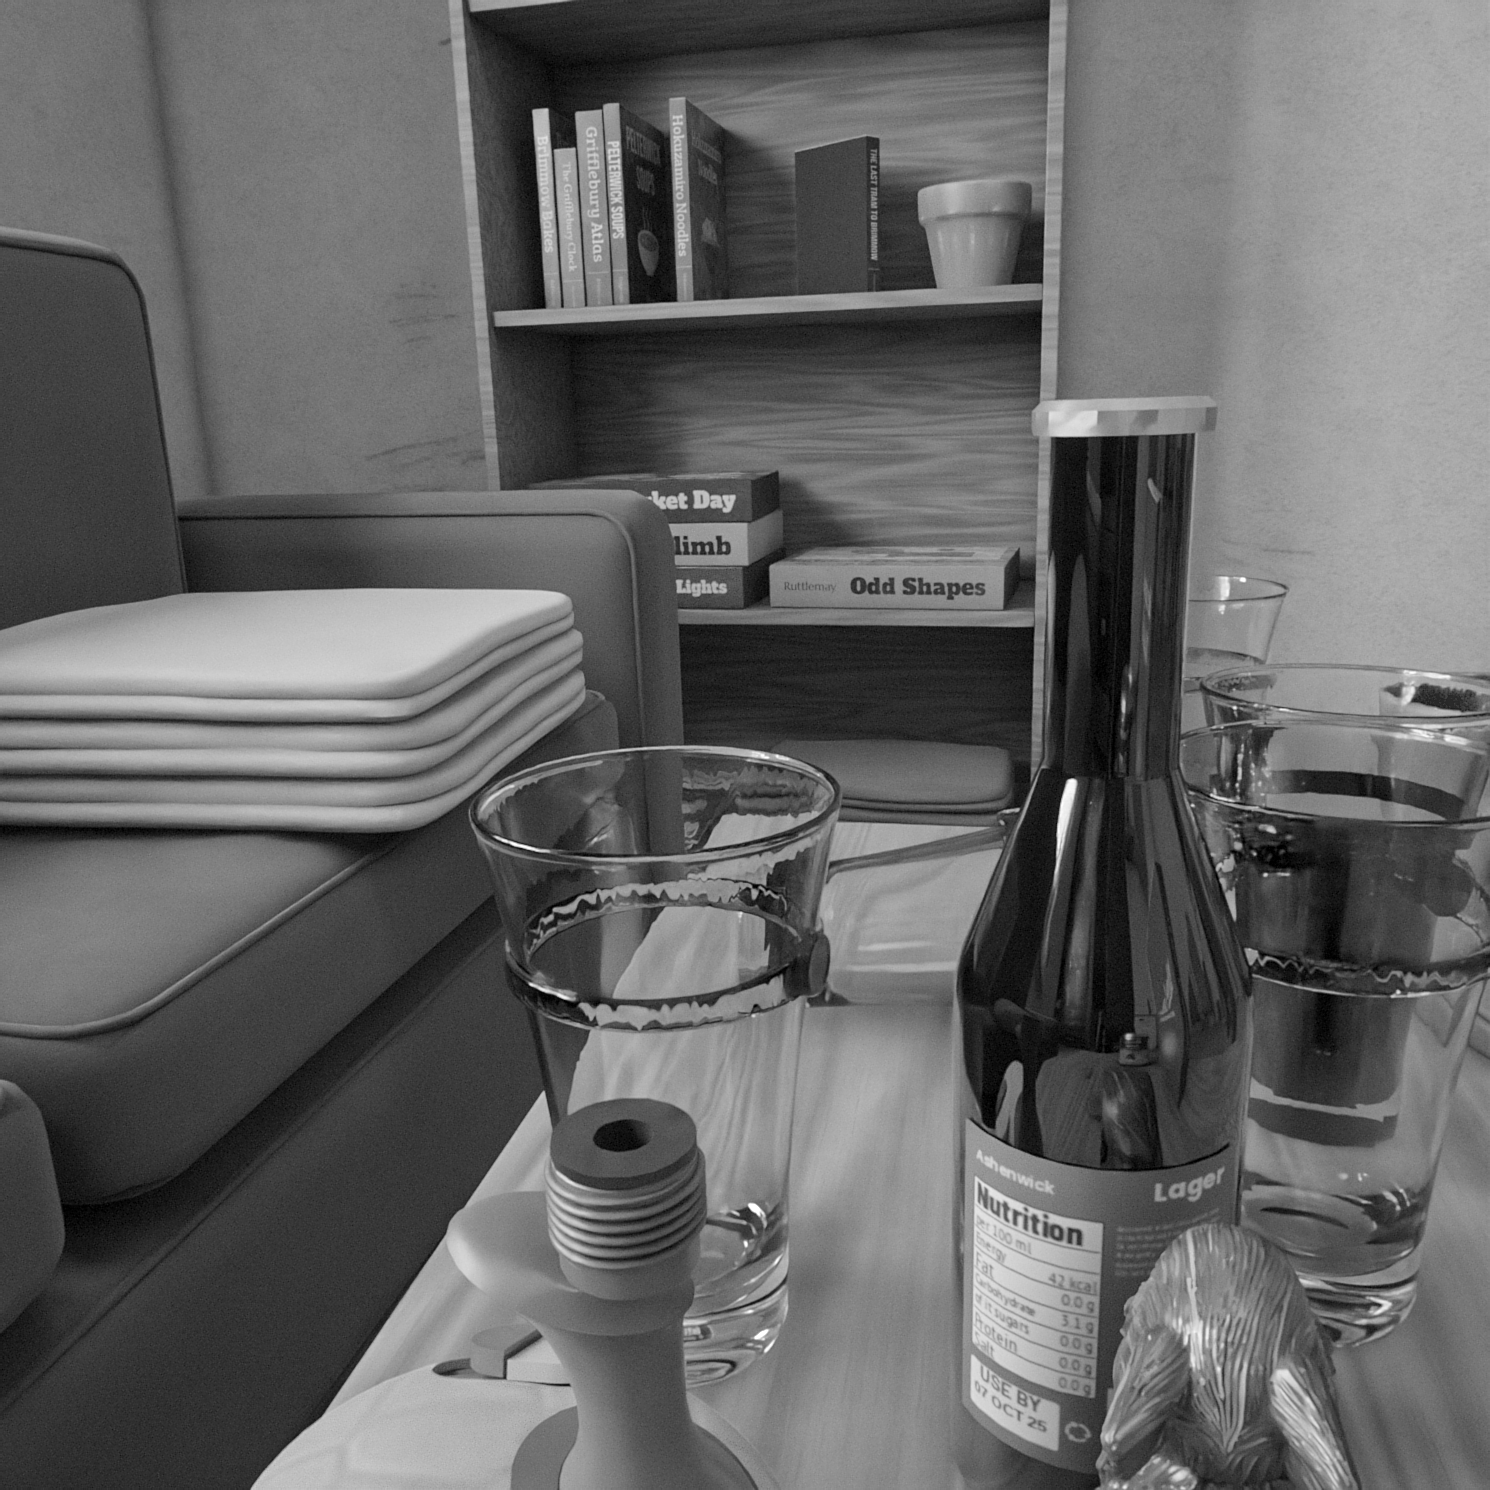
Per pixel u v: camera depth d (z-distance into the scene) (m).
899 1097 0.445
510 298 1.694
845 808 1.710
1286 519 1.753
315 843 0.765
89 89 1.826
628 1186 0.199
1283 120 1.634
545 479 1.827
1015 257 1.627
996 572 1.585
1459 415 1.673
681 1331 0.218
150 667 0.772
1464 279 1.633
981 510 1.833
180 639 0.855
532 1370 0.254
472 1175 0.920
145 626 0.921
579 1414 0.220
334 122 1.914
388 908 0.779
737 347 1.853
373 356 1.994
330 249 1.965
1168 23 1.635
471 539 1.236
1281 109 1.631
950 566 1.601
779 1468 0.292
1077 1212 0.245
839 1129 0.427
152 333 1.966
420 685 0.760
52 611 1.085
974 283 1.612
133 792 0.777
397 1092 0.810
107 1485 0.566
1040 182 1.707
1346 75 1.606
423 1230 0.849
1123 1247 0.245
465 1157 0.908
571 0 1.519
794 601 1.667
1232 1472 0.195
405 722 0.755
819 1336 0.332
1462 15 1.562
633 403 1.908
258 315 2.020
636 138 1.681
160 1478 0.600
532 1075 1.022
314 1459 0.242
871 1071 0.463
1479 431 1.672
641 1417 0.214
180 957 0.630
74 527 1.106
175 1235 0.615
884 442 1.839
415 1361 0.328
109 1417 0.566
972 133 1.711
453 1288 0.355
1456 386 1.665
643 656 1.243
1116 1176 0.241
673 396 1.892
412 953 0.812
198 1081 0.607
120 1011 0.585
